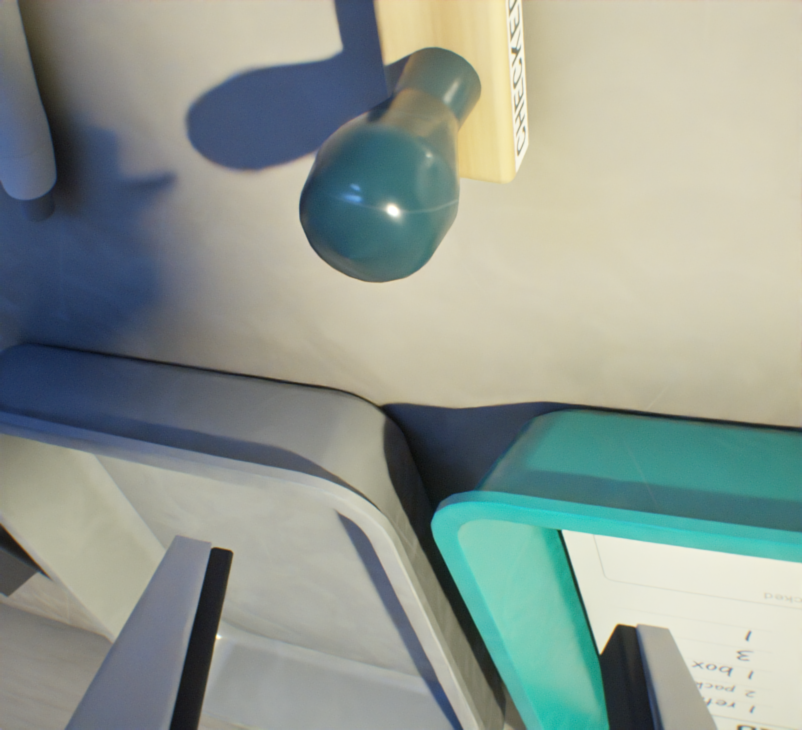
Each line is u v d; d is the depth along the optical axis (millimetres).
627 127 220
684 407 284
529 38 212
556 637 369
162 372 354
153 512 464
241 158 270
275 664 537
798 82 197
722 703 395
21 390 359
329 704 518
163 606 83
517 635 339
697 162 220
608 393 291
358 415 324
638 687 89
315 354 327
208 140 270
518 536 322
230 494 420
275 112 254
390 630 471
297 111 251
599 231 246
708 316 254
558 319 275
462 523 279
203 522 452
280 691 529
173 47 248
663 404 286
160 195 294
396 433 330
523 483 276
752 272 238
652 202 233
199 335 342
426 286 284
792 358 254
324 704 519
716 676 379
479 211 255
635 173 229
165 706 74
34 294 361
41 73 272
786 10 186
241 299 319
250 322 326
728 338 257
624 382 285
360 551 418
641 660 92
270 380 348
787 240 227
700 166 221
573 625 381
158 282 328
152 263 321
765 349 256
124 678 75
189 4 236
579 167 233
